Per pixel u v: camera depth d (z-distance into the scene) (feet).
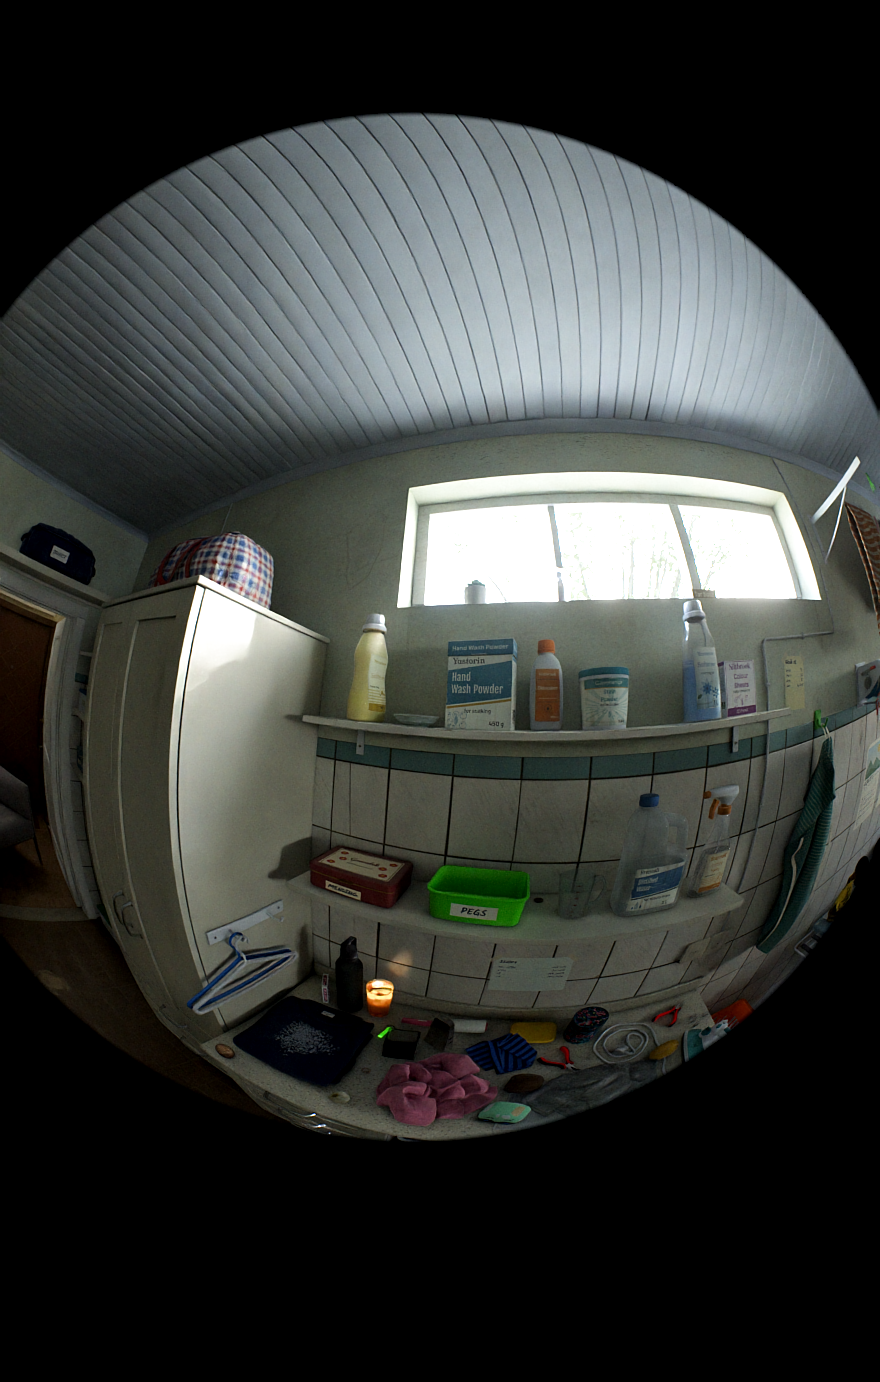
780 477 1.673
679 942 1.031
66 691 3.489
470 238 1.030
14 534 2.242
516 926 1.331
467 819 2.123
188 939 0.983
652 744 1.819
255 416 2.900
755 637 1.638
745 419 1.634
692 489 2.325
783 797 1.088
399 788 2.360
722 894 0.848
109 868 1.438
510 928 1.317
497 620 2.499
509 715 1.948
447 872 1.911
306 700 2.598
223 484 4.058
